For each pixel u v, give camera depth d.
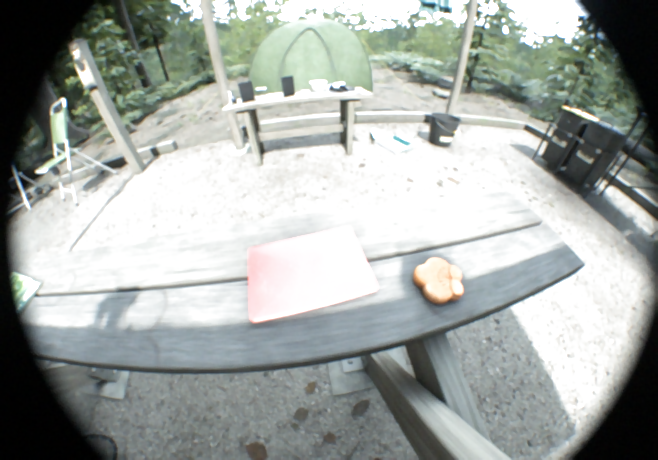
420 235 0.331
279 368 0.213
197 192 1.228
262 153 1.595
